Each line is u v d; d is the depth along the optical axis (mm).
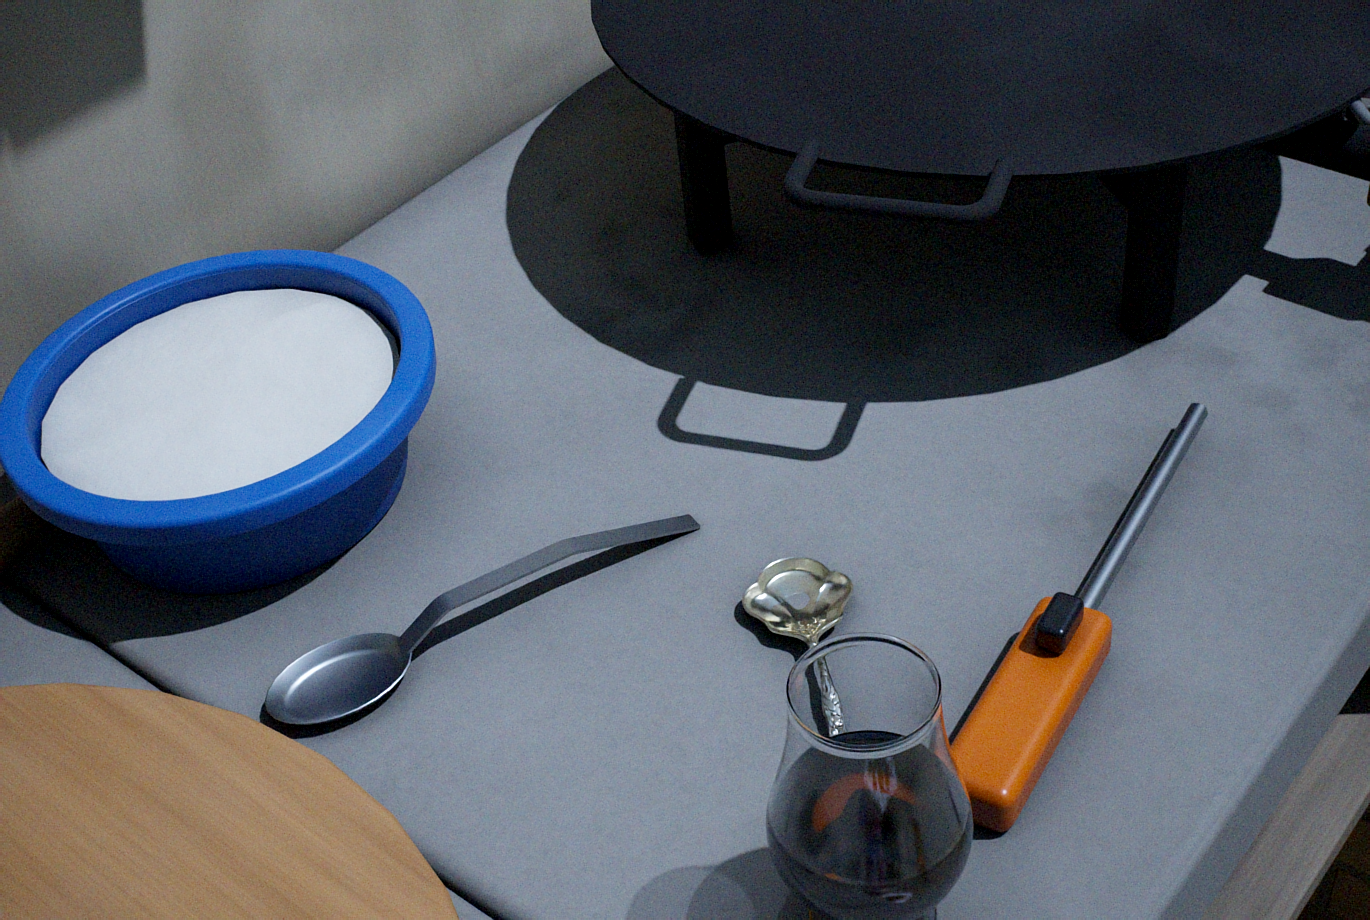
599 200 931
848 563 708
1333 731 1191
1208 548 695
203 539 676
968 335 813
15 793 584
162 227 838
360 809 566
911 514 726
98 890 551
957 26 743
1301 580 677
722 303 850
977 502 728
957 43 737
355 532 737
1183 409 760
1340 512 703
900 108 725
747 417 783
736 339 827
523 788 637
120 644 715
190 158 836
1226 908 1095
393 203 954
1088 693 645
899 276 853
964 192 903
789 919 584
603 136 980
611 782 635
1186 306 814
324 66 880
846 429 771
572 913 594
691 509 741
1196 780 611
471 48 957
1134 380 777
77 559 755
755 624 688
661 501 747
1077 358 793
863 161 717
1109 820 602
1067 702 619
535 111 1017
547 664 682
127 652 712
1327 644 653
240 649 704
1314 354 779
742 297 852
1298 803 1150
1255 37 733
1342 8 753
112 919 542
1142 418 758
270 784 577
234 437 719
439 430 797
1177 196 747
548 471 769
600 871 606
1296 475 722
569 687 672
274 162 878
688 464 763
